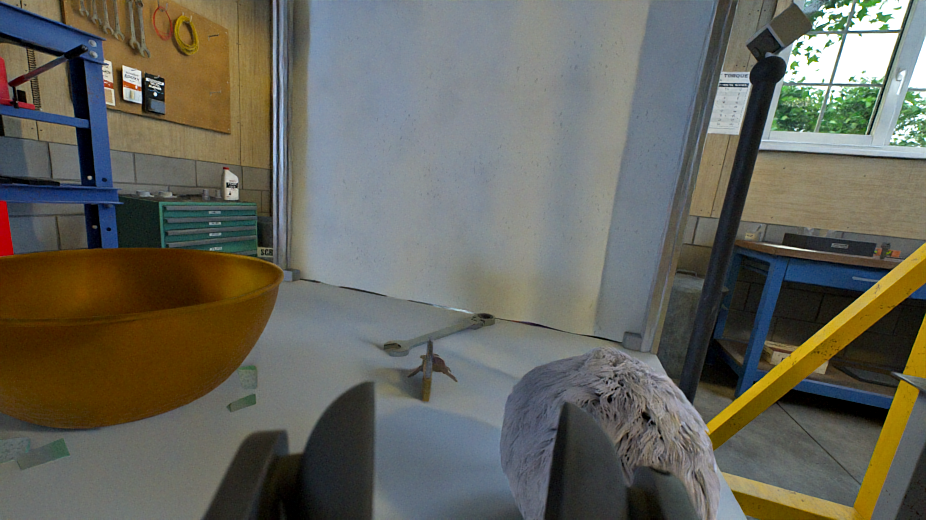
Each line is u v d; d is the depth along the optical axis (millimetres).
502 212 778
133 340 304
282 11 805
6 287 408
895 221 2203
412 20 766
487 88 748
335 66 830
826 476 1514
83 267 473
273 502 62
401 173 827
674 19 643
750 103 360
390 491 322
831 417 2005
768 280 1939
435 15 755
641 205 703
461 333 703
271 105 3294
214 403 416
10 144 1870
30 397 299
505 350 647
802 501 1080
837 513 1050
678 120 665
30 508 274
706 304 394
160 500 291
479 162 777
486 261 804
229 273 544
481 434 413
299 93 874
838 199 2261
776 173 2327
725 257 381
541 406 264
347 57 823
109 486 299
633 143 695
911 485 747
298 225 932
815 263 1856
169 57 2459
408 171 822
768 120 2337
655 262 712
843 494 1421
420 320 748
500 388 516
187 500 293
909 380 753
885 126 2187
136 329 302
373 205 866
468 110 768
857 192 2230
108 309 486
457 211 812
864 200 2227
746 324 2509
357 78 828
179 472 319
